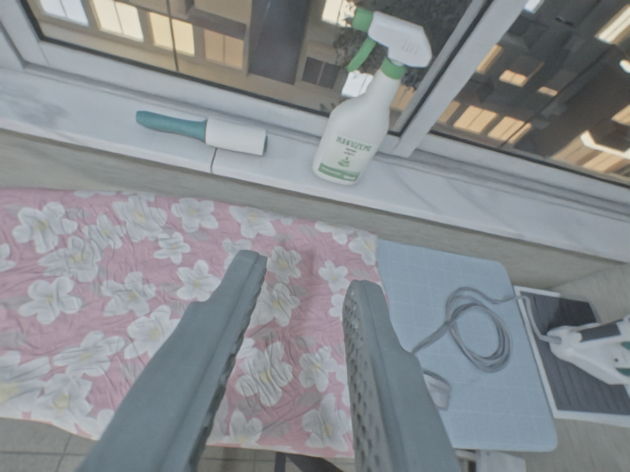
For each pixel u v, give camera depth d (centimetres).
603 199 79.9
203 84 53.2
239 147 52.8
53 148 62.0
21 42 48.0
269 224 57.6
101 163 65.2
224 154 54.4
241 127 52.0
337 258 58.5
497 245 85.4
